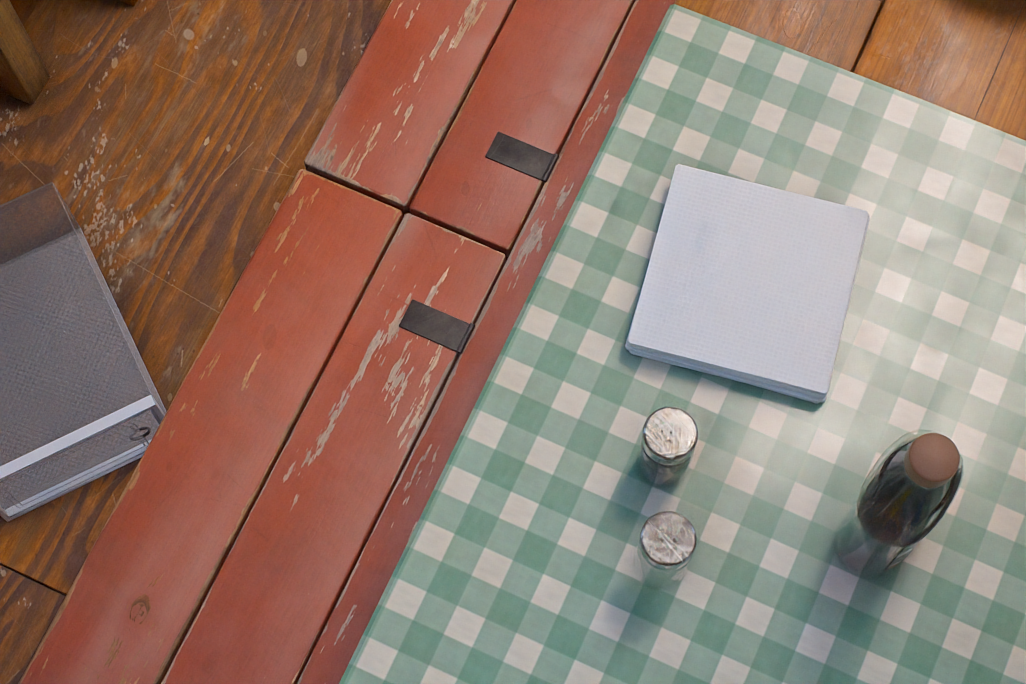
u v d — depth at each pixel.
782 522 1.378
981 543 1.371
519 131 1.826
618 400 1.412
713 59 1.512
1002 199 1.466
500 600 1.360
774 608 1.356
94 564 1.680
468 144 1.821
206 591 1.674
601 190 1.473
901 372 1.417
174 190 2.302
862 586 1.361
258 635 1.656
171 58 2.366
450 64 1.852
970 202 1.466
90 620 1.663
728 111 1.496
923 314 1.434
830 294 1.412
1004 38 1.518
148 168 2.313
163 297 2.253
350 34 2.375
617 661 1.344
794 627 1.351
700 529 1.377
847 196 1.469
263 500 1.699
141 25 2.383
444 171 1.812
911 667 1.340
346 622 1.659
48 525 2.156
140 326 2.240
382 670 1.343
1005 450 1.395
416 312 1.759
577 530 1.378
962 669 1.339
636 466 1.394
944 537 1.373
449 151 1.819
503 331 1.753
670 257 1.424
